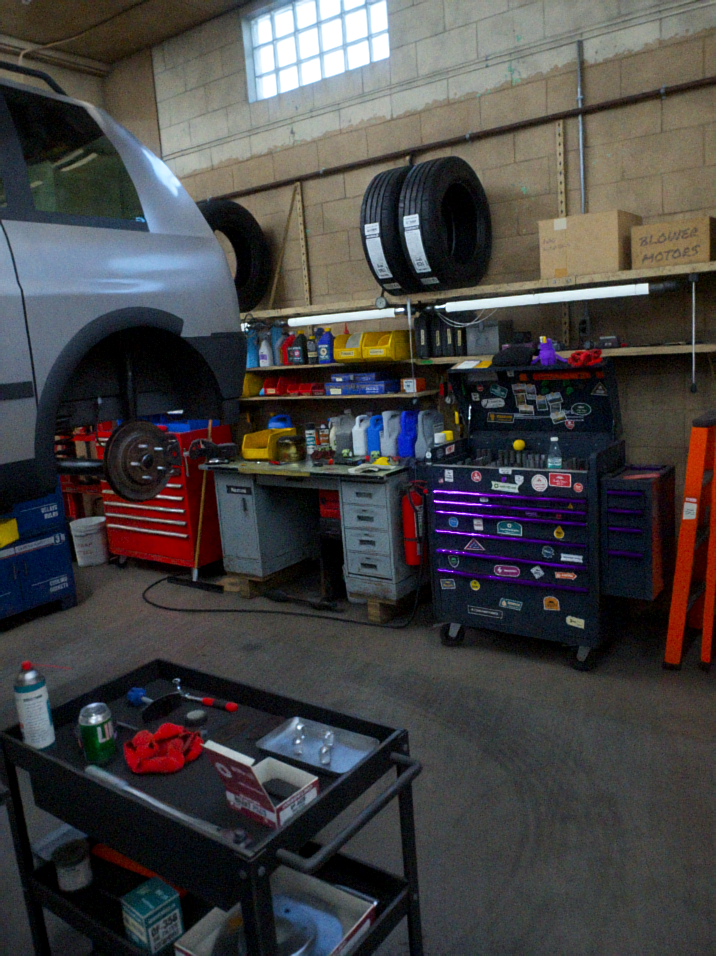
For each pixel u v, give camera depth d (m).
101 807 1.445
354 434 4.985
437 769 2.985
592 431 3.923
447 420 4.819
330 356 4.917
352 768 1.426
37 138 2.986
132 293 2.410
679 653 3.638
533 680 3.682
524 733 3.203
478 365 3.968
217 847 1.243
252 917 1.216
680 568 3.583
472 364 3.980
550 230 3.750
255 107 5.243
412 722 3.367
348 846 2.562
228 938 1.537
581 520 3.521
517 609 3.810
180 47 5.547
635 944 2.055
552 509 3.577
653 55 3.721
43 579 5.078
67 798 1.549
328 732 1.584
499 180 4.315
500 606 3.865
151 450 2.569
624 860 2.390
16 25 5.153
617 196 3.954
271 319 4.983
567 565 3.582
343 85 4.797
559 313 4.259
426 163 3.971
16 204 2.146
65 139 2.943
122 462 2.499
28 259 2.133
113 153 5.892
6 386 2.072
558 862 2.406
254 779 1.301
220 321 2.739
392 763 1.508
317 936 1.527
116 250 2.389
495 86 4.222
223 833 1.313
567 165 4.075
